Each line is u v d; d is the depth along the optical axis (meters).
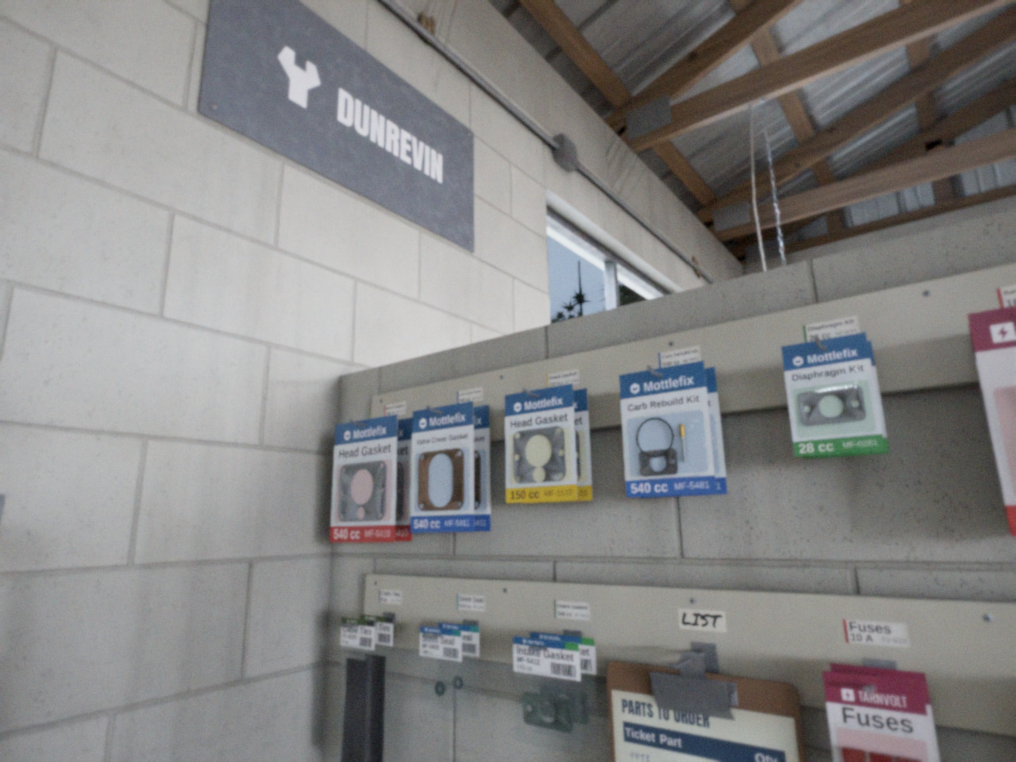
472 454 0.942
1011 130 3.039
